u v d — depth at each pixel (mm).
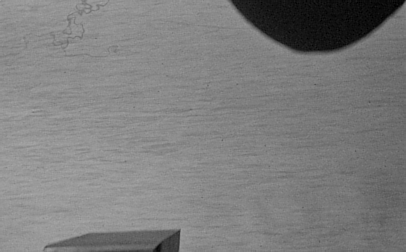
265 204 486
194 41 536
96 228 511
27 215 527
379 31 502
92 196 519
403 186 466
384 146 477
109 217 511
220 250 484
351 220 468
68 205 522
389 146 476
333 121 491
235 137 505
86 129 536
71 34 565
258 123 504
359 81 495
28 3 584
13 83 565
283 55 515
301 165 487
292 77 508
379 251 458
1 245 526
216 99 517
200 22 539
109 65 548
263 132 501
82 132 536
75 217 517
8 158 546
